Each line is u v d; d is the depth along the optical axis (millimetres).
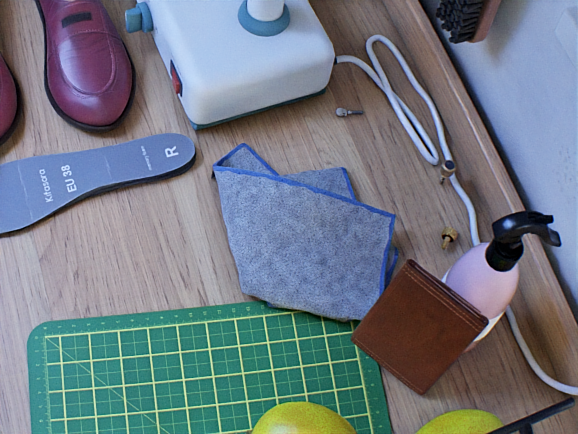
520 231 635
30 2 1025
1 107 913
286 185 820
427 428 704
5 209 879
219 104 884
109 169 895
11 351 812
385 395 772
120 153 905
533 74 775
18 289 844
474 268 693
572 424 742
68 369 798
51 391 788
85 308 831
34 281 848
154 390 784
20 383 796
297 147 910
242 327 811
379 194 877
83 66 923
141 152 905
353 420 759
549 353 774
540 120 779
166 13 909
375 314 761
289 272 805
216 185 892
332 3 1006
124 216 879
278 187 821
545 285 765
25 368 803
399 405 766
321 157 903
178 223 872
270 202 821
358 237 823
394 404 767
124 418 772
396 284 733
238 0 911
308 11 903
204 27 895
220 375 789
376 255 822
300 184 820
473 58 883
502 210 824
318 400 771
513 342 788
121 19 1006
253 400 775
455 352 720
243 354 798
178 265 849
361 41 976
